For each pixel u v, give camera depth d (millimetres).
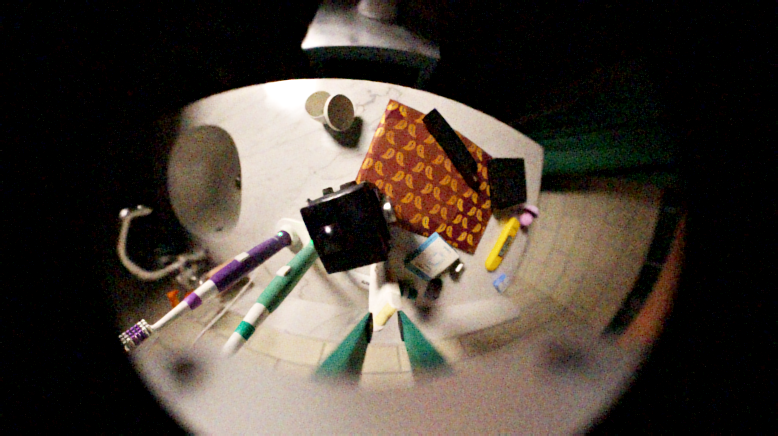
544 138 311
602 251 172
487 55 892
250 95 172
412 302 298
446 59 895
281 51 720
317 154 217
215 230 263
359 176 230
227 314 162
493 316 264
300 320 214
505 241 270
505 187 226
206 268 220
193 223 229
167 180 161
